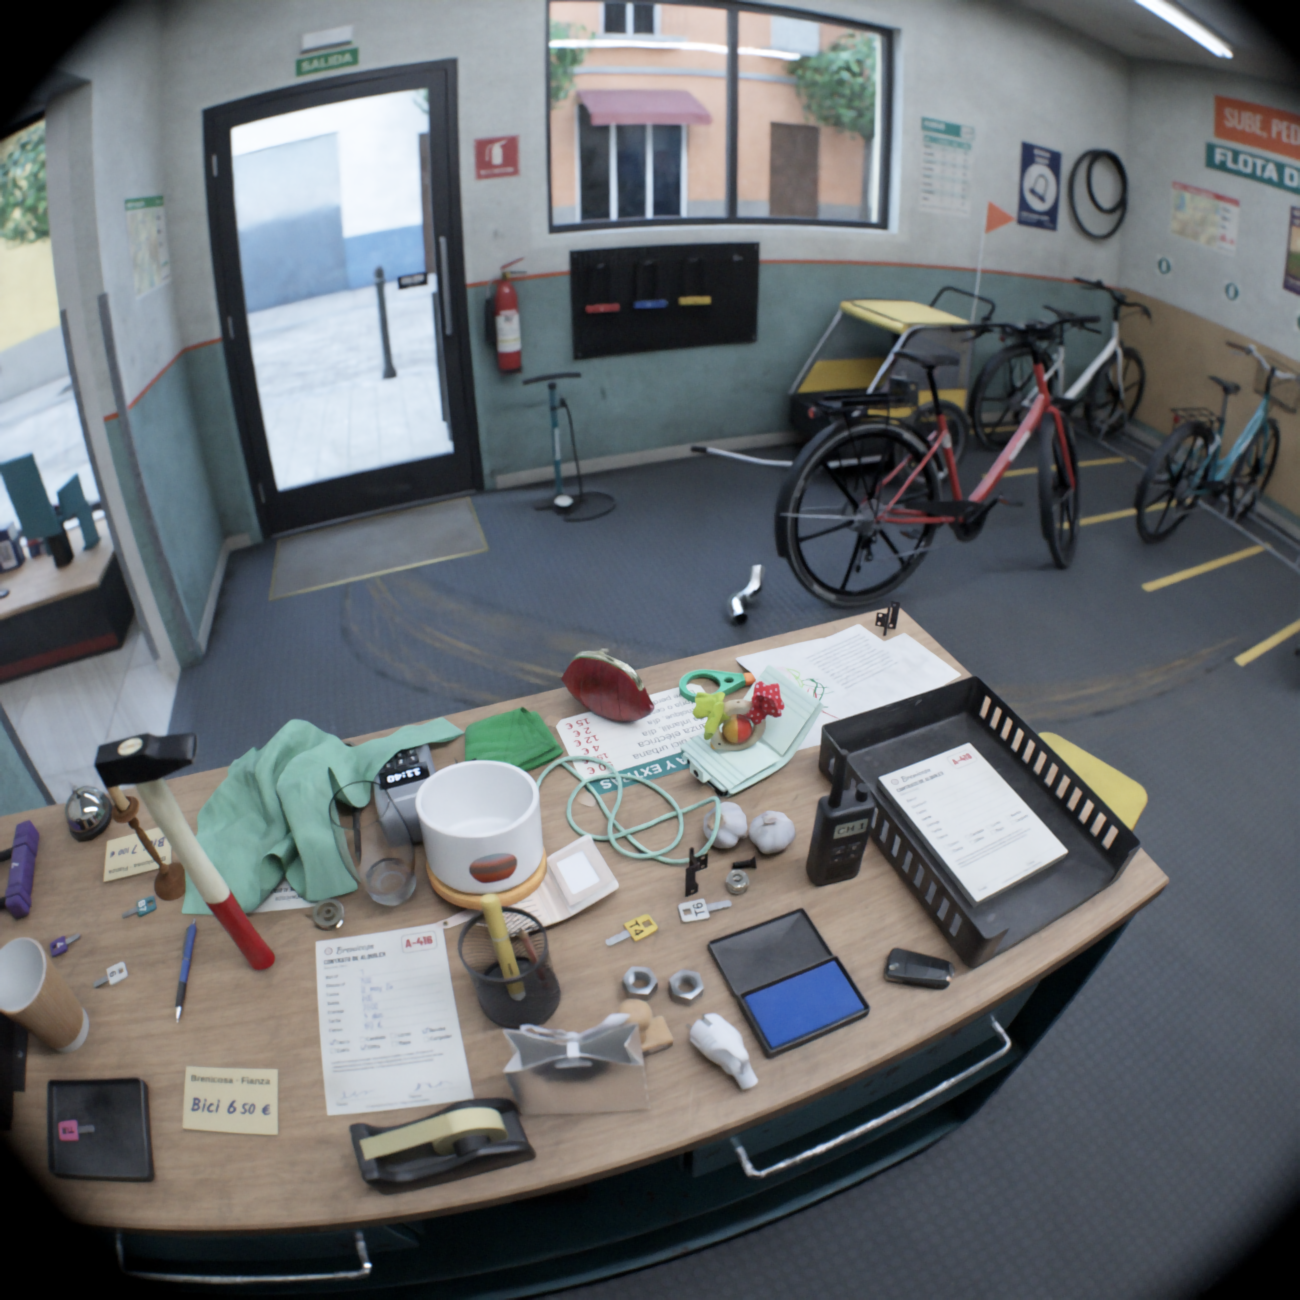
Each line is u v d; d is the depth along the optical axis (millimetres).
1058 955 699
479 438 3662
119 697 2434
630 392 3824
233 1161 486
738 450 4233
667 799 909
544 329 3471
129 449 2086
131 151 1823
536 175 3026
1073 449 3285
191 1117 510
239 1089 551
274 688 2513
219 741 2272
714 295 3672
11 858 692
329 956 701
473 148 2842
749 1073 601
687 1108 591
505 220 3098
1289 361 3376
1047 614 2911
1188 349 4163
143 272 2146
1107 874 776
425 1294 922
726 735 932
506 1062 623
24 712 2314
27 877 688
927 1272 1030
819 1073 617
